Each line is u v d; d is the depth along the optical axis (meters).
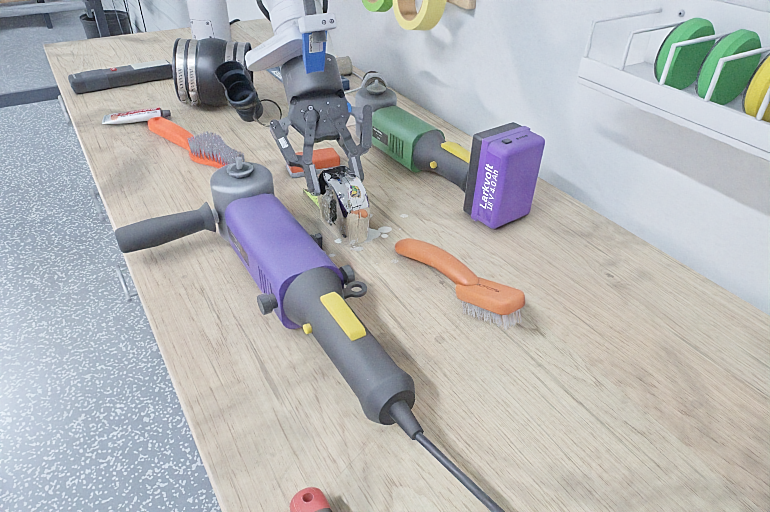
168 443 1.497
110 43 1.374
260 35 1.459
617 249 0.719
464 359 0.560
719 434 0.495
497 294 0.562
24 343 1.777
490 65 0.923
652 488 0.452
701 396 0.529
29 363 1.711
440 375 0.542
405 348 0.570
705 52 0.588
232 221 0.634
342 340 0.494
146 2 3.259
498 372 0.547
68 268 2.087
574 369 0.552
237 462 0.462
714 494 0.449
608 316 0.616
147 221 0.645
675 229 0.718
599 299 0.639
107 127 0.981
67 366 1.705
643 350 0.576
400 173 0.870
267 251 0.574
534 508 0.436
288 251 0.572
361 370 0.469
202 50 0.987
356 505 0.434
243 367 0.545
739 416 0.511
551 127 0.848
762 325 0.610
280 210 0.638
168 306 0.612
